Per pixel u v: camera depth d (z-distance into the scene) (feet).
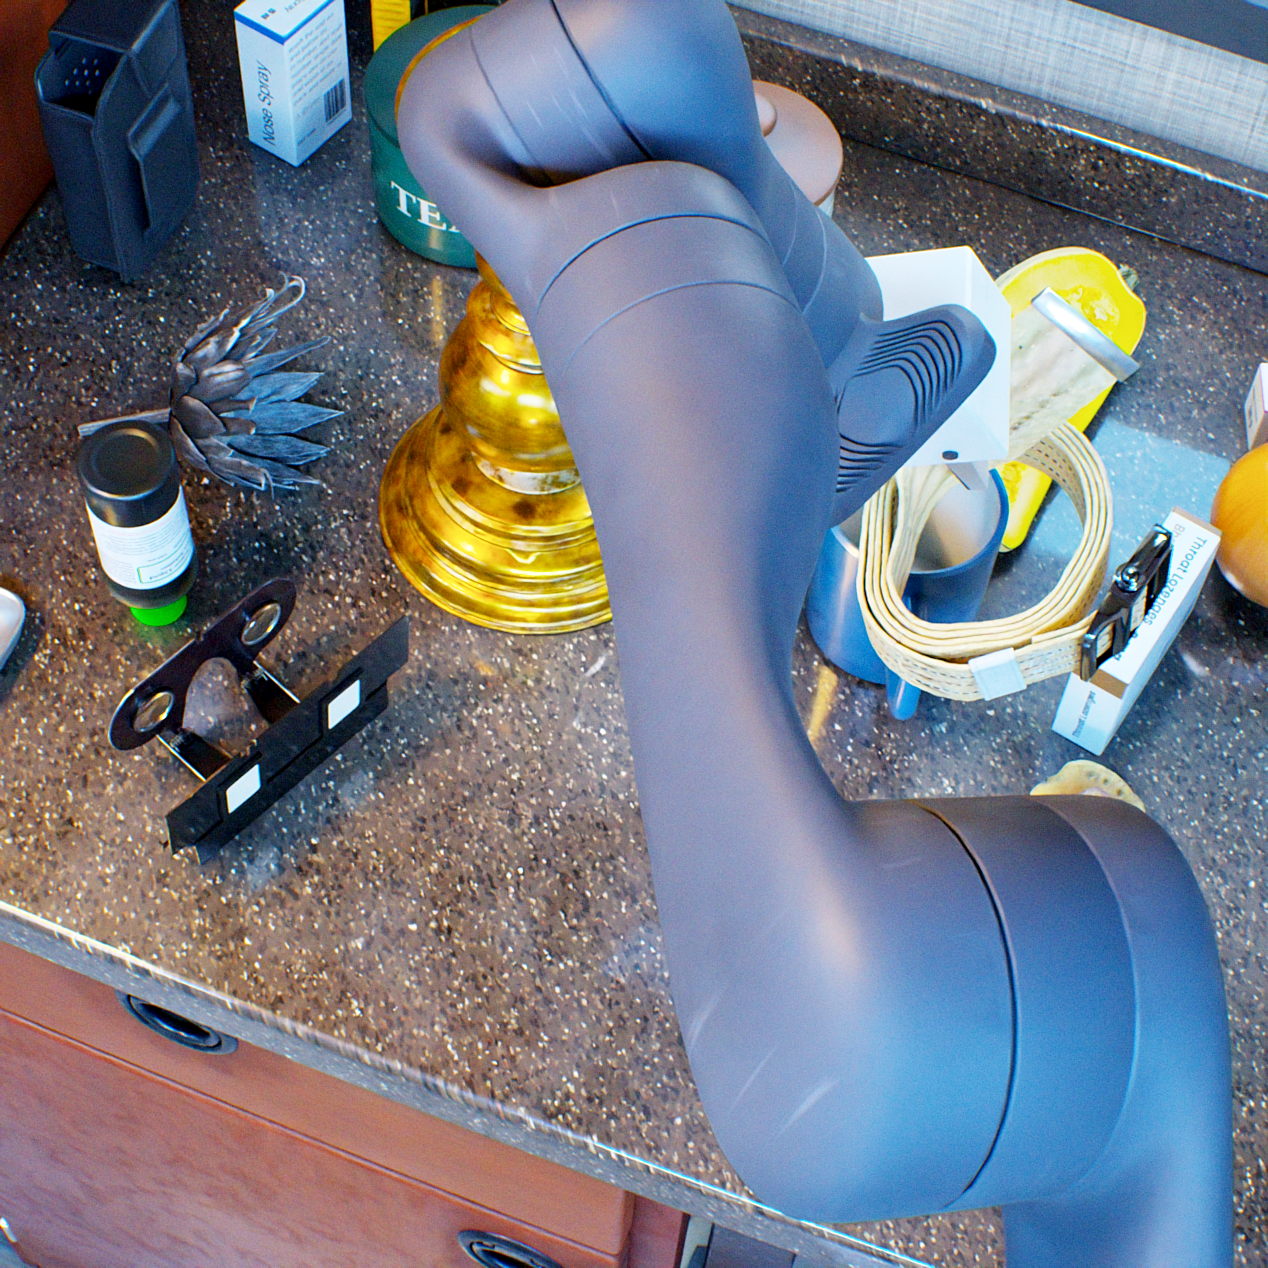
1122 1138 1.672
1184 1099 1.665
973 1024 1.588
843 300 2.679
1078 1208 1.742
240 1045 3.719
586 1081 3.316
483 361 3.447
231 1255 4.861
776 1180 1.651
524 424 3.441
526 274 2.156
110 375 3.931
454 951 3.413
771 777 1.695
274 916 3.430
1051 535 3.827
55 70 3.733
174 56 3.818
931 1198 1.644
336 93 4.157
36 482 3.813
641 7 2.217
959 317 2.661
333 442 3.873
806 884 1.632
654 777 1.831
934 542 3.729
